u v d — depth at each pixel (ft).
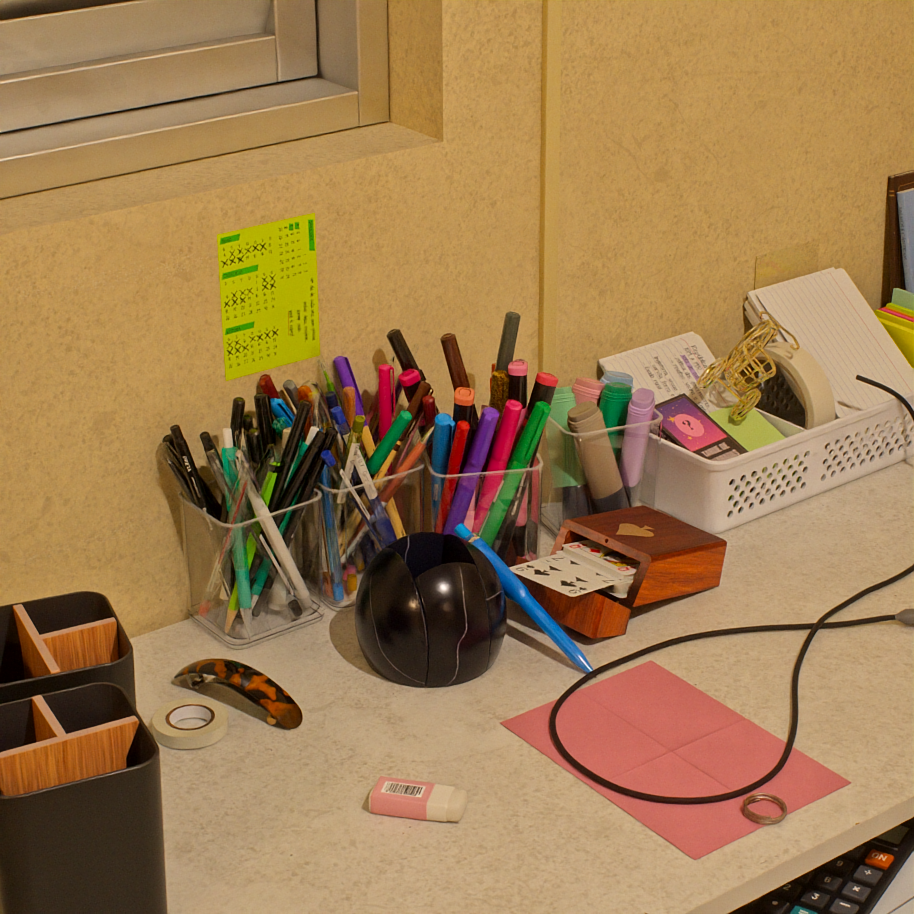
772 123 5.154
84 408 4.195
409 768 3.959
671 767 3.953
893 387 5.282
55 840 3.308
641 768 3.950
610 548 4.574
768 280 5.347
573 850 3.711
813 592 4.604
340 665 4.319
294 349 4.473
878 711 4.140
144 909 3.444
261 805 3.847
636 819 3.799
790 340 5.232
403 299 4.614
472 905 3.564
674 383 5.088
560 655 4.353
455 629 4.162
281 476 4.346
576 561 4.502
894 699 4.182
